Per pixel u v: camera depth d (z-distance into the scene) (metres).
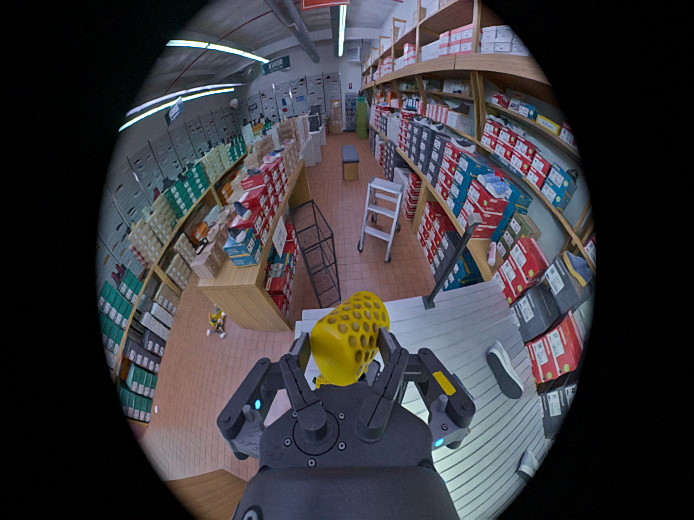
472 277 1.230
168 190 1.454
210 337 1.442
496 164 0.943
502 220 0.866
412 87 2.047
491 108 0.755
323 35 2.831
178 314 1.589
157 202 1.342
